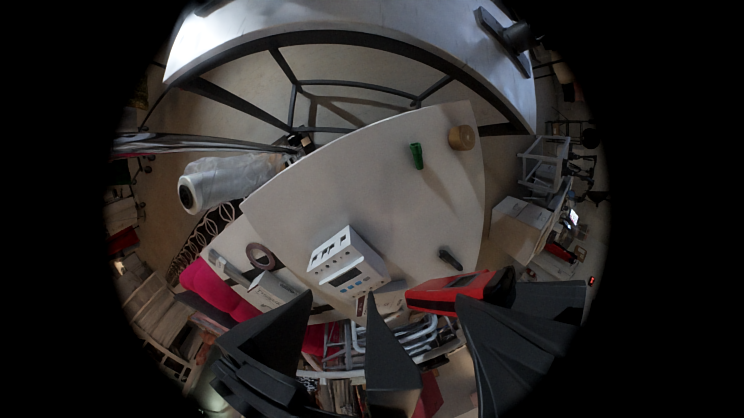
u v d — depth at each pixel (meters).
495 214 1.135
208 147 0.157
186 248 0.973
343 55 0.559
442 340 0.224
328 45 0.508
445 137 0.138
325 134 0.789
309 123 0.747
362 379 0.206
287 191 0.147
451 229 0.195
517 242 0.844
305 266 0.192
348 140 0.133
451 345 0.189
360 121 0.777
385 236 0.184
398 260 0.205
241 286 0.413
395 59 0.588
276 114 0.685
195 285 0.408
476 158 0.151
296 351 0.059
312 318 0.530
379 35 0.079
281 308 0.069
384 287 0.211
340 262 0.137
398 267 0.212
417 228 0.185
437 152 0.145
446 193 0.168
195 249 0.995
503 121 0.776
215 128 0.610
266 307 0.481
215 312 0.475
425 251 0.206
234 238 0.321
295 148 0.730
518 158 0.960
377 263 0.160
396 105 0.745
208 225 0.906
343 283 0.143
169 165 0.566
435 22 0.053
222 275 0.384
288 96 0.647
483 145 0.885
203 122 0.553
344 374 0.215
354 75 0.637
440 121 0.129
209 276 0.510
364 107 0.740
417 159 0.135
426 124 0.131
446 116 0.127
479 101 0.710
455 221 0.190
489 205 1.166
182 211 0.792
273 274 0.388
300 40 0.082
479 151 0.147
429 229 0.188
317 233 0.171
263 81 0.558
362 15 0.054
